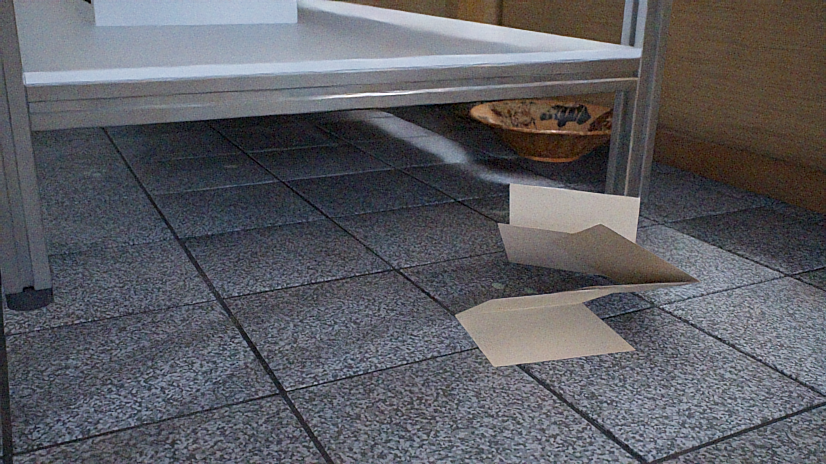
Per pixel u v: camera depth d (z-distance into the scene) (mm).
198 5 1213
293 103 838
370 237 1006
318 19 1371
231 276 875
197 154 1400
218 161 1356
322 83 846
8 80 712
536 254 892
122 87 757
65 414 609
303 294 833
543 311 804
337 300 821
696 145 1328
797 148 1180
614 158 1101
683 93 1364
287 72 825
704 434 601
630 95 1056
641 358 714
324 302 815
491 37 1123
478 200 1170
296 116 1747
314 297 827
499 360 704
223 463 554
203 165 1328
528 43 1053
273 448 572
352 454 568
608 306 820
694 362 708
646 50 1030
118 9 1165
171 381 659
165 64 784
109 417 606
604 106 1547
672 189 1248
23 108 724
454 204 1148
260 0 1253
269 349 716
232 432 591
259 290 842
